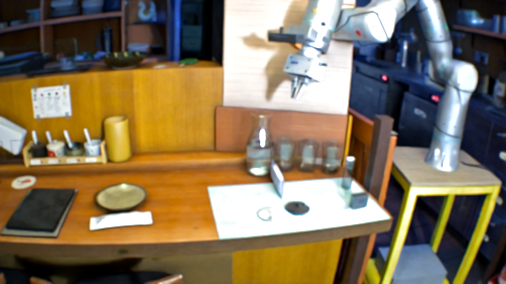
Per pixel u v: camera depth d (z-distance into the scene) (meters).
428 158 1.290
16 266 1.044
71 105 1.135
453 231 2.028
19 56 1.382
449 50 1.130
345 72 1.149
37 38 2.999
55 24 2.997
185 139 1.267
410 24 3.116
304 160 1.281
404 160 1.313
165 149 1.265
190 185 1.089
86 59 2.813
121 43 3.230
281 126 1.221
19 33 2.924
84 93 1.131
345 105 1.189
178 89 1.197
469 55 2.362
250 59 1.178
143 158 1.200
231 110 1.222
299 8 1.093
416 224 2.206
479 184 1.127
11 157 1.112
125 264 1.121
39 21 2.729
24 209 0.845
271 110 1.207
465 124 1.847
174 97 1.204
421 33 2.965
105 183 1.072
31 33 2.962
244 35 1.151
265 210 0.943
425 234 2.086
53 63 2.949
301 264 1.265
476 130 1.750
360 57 3.290
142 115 1.204
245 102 1.234
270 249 1.208
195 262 1.169
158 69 1.158
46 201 0.900
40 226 0.782
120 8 2.861
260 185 1.104
